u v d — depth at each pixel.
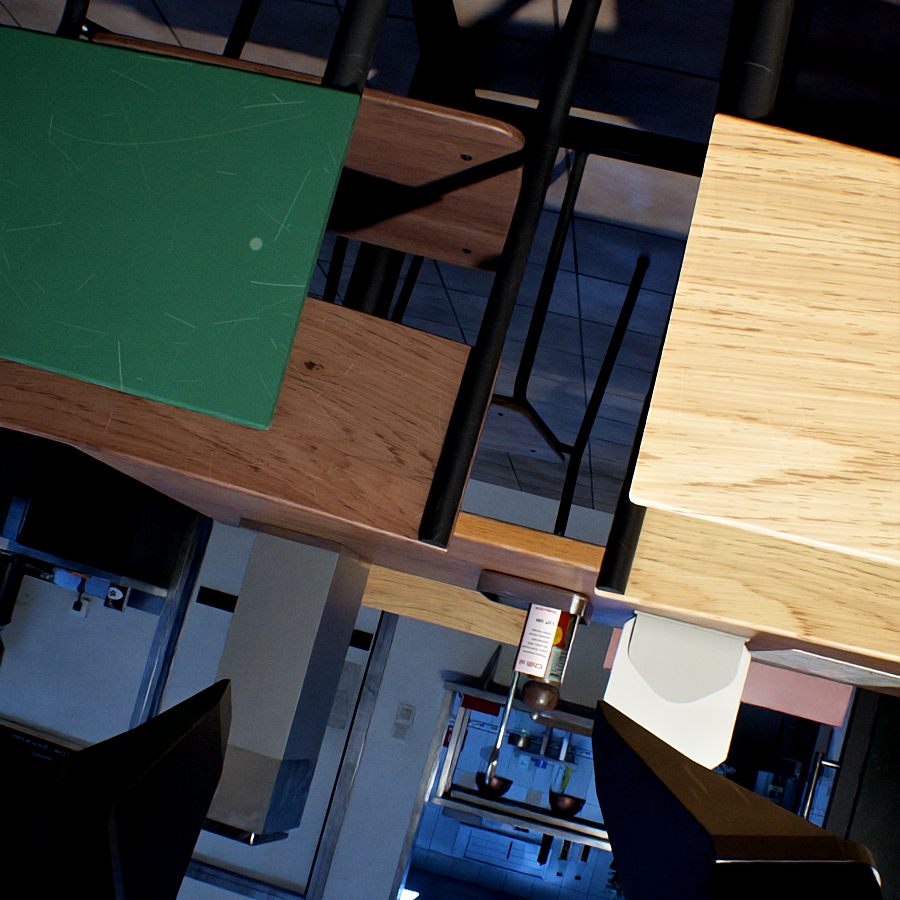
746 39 0.536
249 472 0.976
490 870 12.071
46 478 5.677
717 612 0.951
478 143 1.113
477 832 12.098
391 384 1.012
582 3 1.079
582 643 5.907
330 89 0.612
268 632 1.872
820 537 0.525
